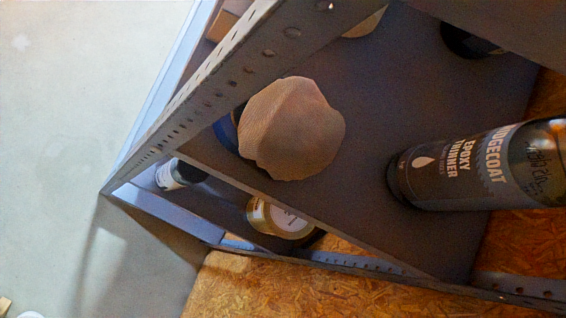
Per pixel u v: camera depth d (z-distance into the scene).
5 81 1.408
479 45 0.472
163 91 0.889
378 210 0.475
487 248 0.469
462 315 0.460
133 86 1.412
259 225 0.804
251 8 0.231
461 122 0.492
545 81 0.498
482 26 0.148
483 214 0.476
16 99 1.399
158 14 1.454
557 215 0.417
